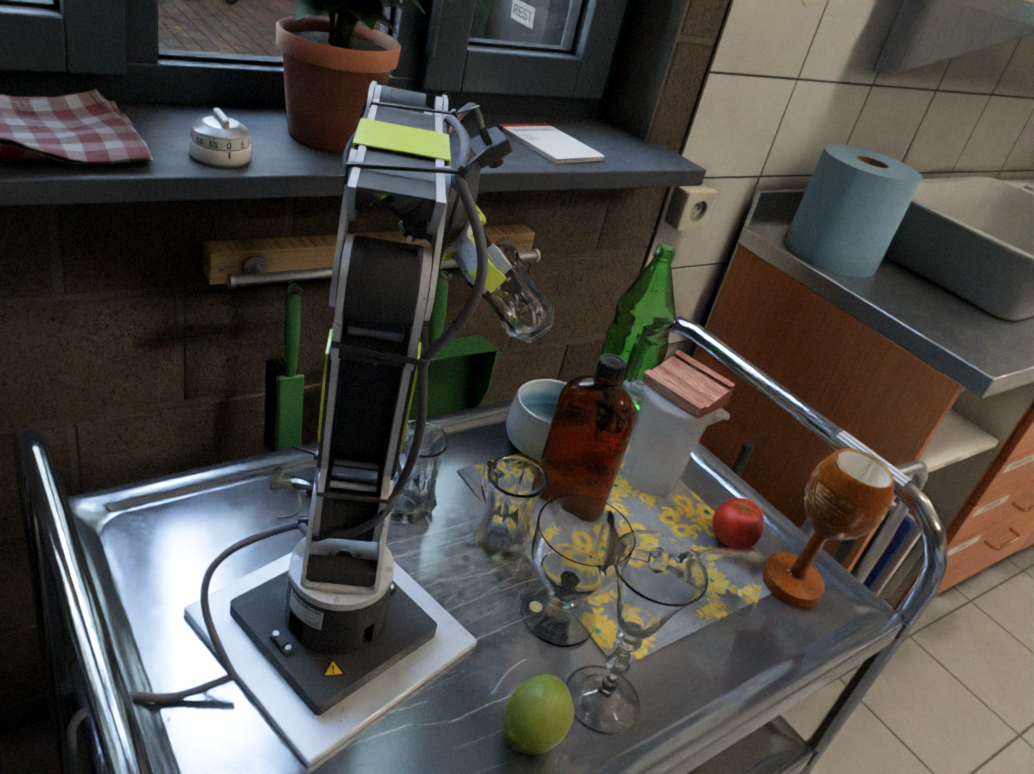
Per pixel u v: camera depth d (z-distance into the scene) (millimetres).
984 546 2066
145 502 880
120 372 1170
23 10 964
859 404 1559
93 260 1062
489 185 1170
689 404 995
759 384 1089
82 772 1401
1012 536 2174
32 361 1092
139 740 518
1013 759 1840
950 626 2161
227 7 6197
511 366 1614
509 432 1072
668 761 744
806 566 959
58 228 1019
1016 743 1880
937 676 2002
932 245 1646
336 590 717
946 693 1962
